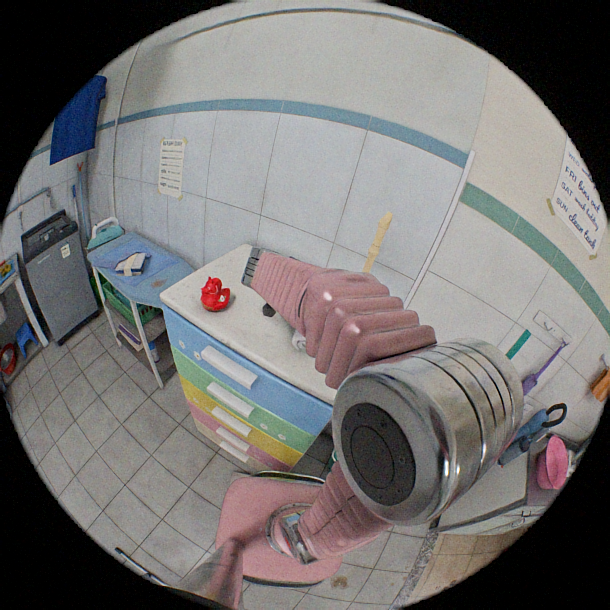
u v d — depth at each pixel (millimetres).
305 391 578
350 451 135
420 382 98
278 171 777
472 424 84
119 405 1250
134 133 929
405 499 89
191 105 733
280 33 443
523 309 619
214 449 1267
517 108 305
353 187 705
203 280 743
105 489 775
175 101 747
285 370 566
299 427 664
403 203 664
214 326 615
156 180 1039
